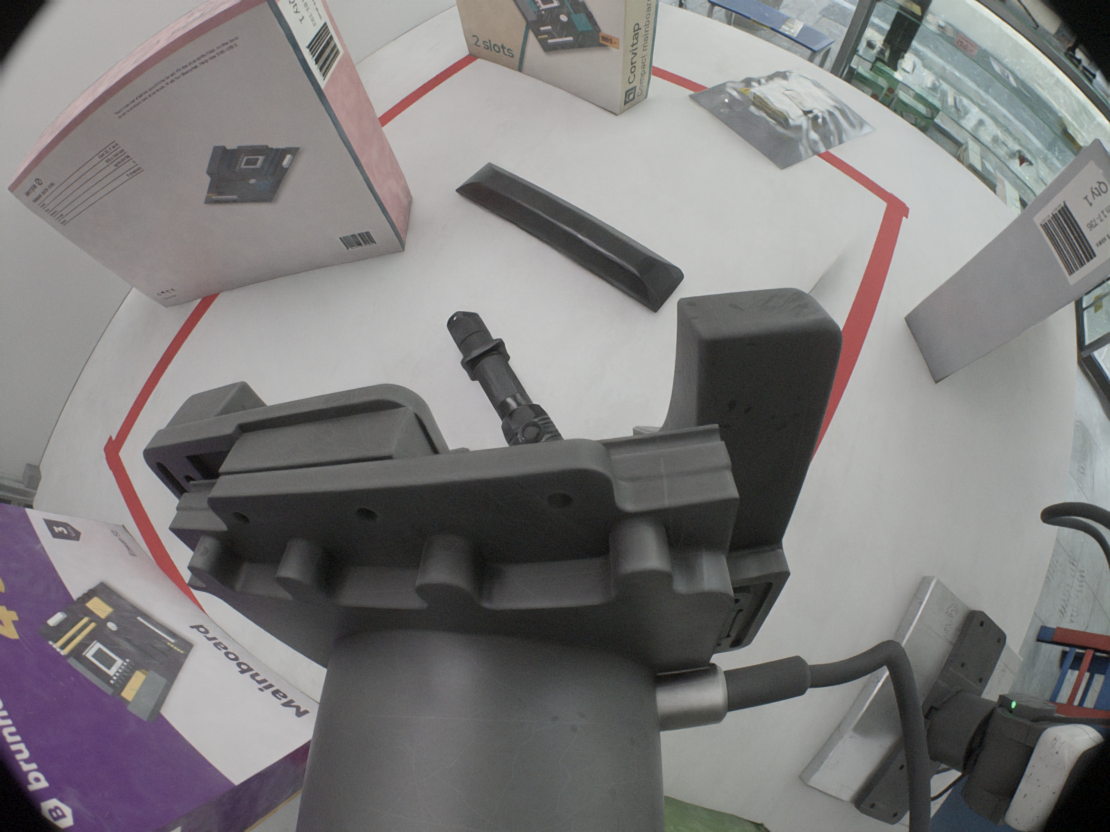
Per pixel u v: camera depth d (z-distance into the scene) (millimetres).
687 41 468
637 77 379
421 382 343
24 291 258
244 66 164
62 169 163
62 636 135
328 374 351
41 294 285
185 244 303
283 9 144
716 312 51
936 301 279
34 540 180
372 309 365
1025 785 74
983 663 209
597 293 354
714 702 55
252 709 217
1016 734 105
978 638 218
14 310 252
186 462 57
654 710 54
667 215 373
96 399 376
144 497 333
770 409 55
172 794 104
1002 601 244
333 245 354
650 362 334
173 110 172
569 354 340
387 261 379
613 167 393
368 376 348
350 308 368
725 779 239
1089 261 115
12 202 190
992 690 205
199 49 140
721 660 269
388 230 346
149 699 155
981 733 146
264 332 370
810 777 218
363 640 51
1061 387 292
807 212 368
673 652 54
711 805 233
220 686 218
